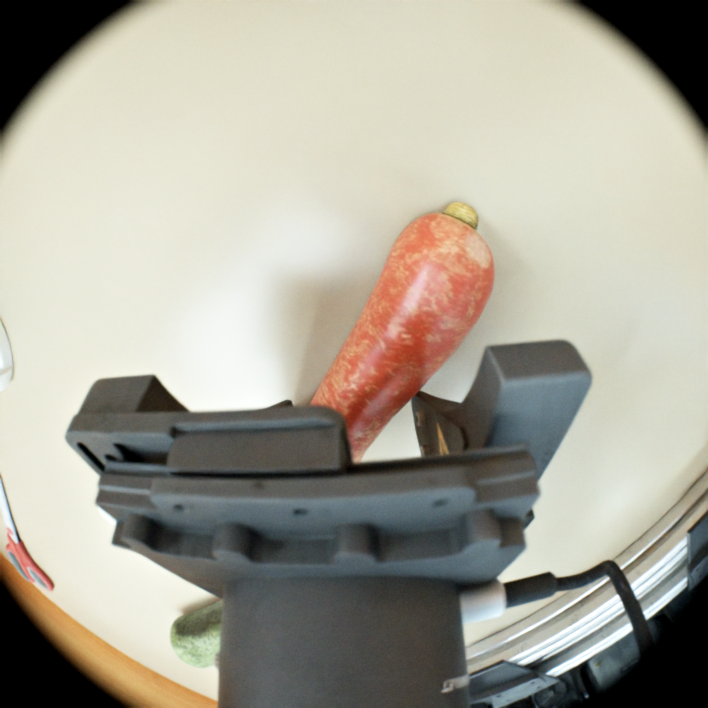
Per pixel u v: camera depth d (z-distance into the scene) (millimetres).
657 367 186
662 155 142
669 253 162
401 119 146
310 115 145
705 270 164
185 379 186
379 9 124
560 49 126
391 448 199
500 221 161
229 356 182
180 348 180
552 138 146
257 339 179
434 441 126
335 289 172
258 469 53
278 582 59
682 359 185
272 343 180
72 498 219
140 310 173
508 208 159
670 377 189
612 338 180
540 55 129
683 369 187
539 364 62
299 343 180
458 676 50
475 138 148
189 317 175
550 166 151
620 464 210
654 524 239
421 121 146
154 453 65
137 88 133
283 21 126
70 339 177
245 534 54
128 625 287
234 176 154
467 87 139
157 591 253
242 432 58
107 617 287
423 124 146
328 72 137
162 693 317
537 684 248
